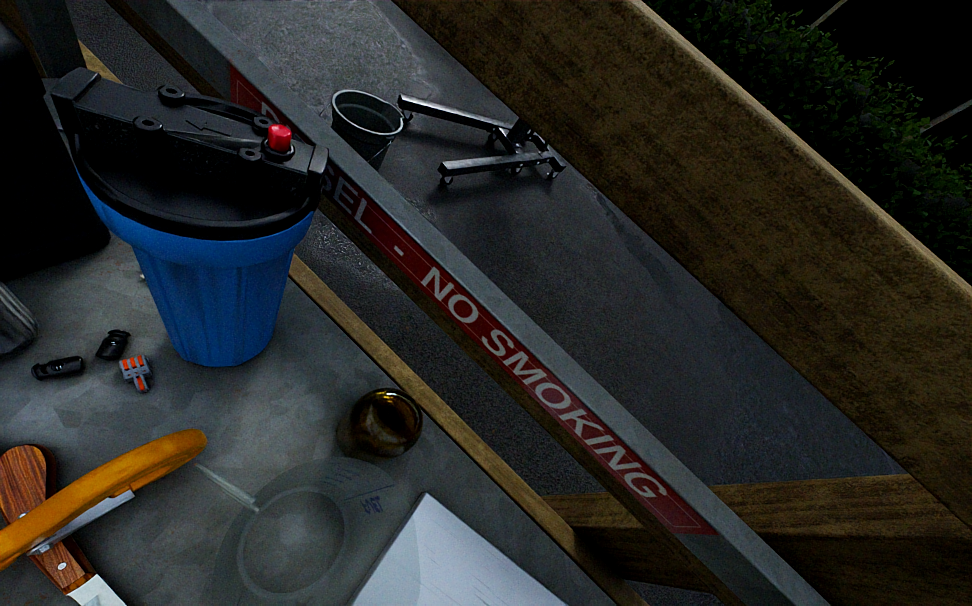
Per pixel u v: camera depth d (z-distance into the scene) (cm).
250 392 39.7
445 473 44.5
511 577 40.4
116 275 39.9
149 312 39.5
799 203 20.3
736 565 25.4
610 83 22.3
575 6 21.2
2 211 30.7
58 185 32.3
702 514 24.8
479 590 38.3
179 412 36.1
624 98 22.3
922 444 23.1
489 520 43.9
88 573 27.5
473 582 38.5
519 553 43.4
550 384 26.3
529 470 131.8
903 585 33.1
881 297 20.4
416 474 42.9
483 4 23.9
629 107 22.4
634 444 25.3
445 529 39.9
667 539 42.5
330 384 43.9
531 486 129.0
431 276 27.4
